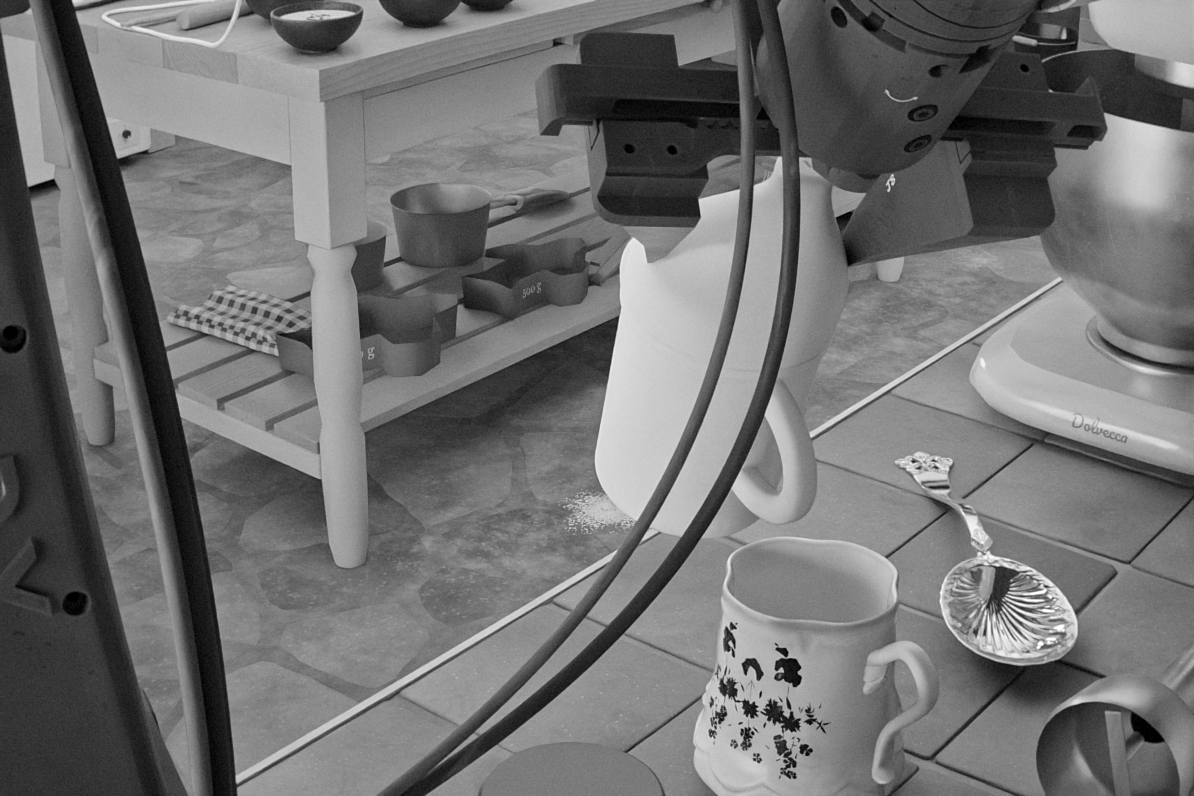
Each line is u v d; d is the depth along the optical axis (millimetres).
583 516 2835
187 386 2803
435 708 741
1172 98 1058
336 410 2555
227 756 272
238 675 2394
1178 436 921
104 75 2656
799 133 469
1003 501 917
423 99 2501
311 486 2917
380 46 2361
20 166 315
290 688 2369
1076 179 926
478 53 2475
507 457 3028
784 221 439
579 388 3292
